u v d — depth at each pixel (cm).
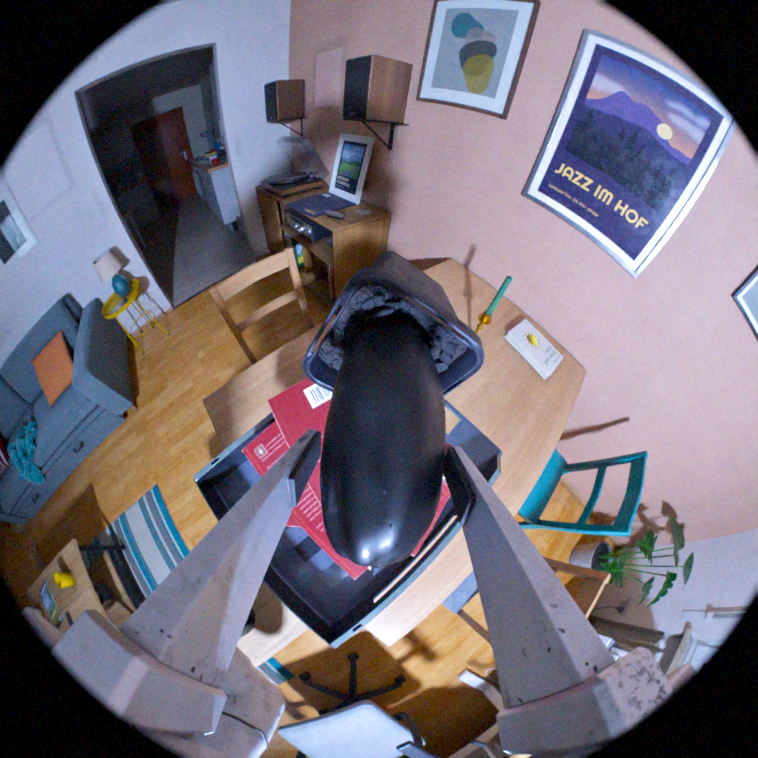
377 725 26.2
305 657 65.5
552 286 79.4
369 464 7.5
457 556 46.7
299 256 168.6
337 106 86.4
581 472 111.1
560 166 47.8
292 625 36.9
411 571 20.6
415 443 7.7
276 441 23.1
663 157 19.0
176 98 142.7
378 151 95.8
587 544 96.1
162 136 189.2
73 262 66.7
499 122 50.9
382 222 119.4
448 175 81.9
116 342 113.0
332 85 75.5
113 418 98.8
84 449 83.0
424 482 7.4
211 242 226.6
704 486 39.7
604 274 59.1
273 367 67.4
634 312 55.7
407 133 78.2
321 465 8.6
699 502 41.8
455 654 71.4
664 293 42.6
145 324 150.7
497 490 56.0
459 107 55.1
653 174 25.3
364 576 22.8
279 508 5.5
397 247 134.7
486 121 53.6
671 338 46.1
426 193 96.3
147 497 92.5
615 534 42.8
